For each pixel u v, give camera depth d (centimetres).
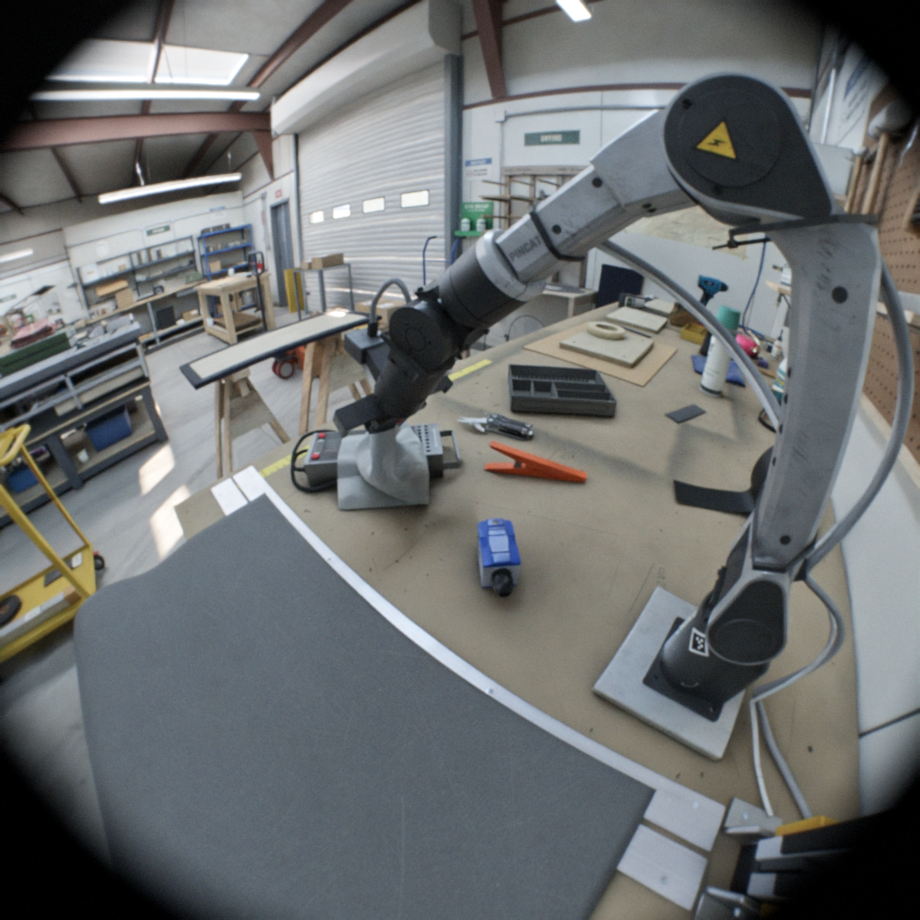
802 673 19.0
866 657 22.2
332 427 66.6
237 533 42.7
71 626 92.6
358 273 418.0
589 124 189.8
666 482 53.3
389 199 335.1
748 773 17.8
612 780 19.9
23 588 88.5
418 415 70.1
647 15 119.3
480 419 65.8
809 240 9.8
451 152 260.3
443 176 283.6
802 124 6.8
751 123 8.0
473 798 19.6
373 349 40.0
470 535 45.4
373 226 367.0
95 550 131.2
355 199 365.2
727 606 18.1
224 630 30.9
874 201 36.2
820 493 13.5
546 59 174.7
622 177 14.2
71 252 342.1
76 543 132.0
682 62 127.3
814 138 93.8
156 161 453.7
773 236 12.1
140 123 258.4
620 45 141.3
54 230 436.1
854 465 42.5
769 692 20.6
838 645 17.2
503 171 247.2
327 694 26.8
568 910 11.8
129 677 22.6
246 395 151.3
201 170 626.6
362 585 38.1
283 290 600.9
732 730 21.5
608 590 37.7
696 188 11.0
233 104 339.9
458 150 263.8
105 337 179.8
